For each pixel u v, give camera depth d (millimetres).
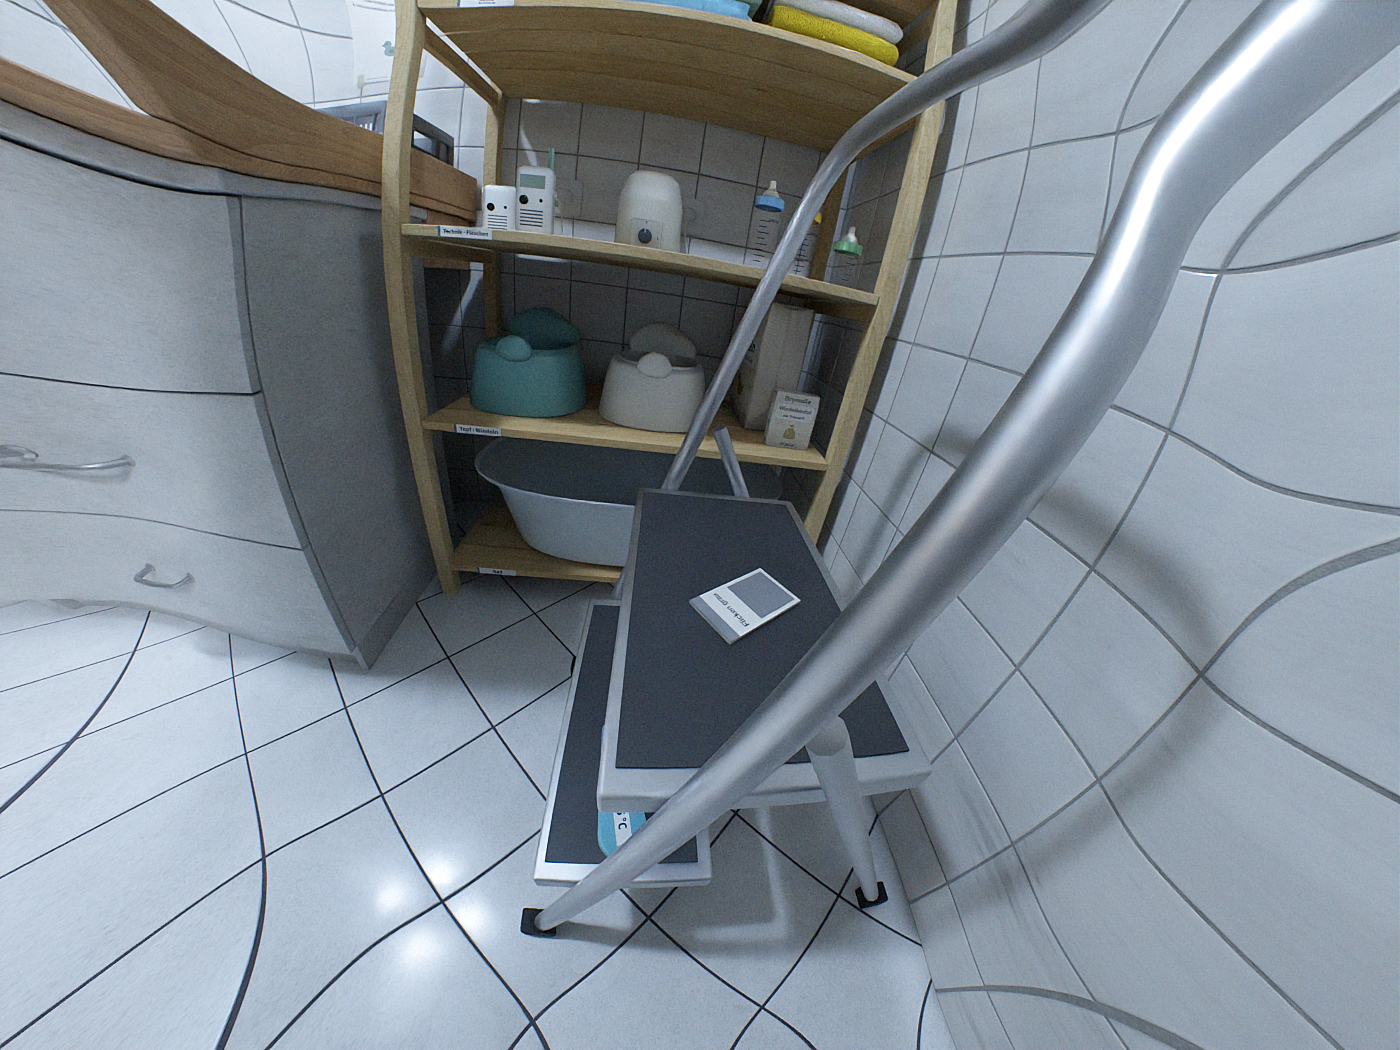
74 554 448
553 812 362
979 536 103
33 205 261
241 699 511
